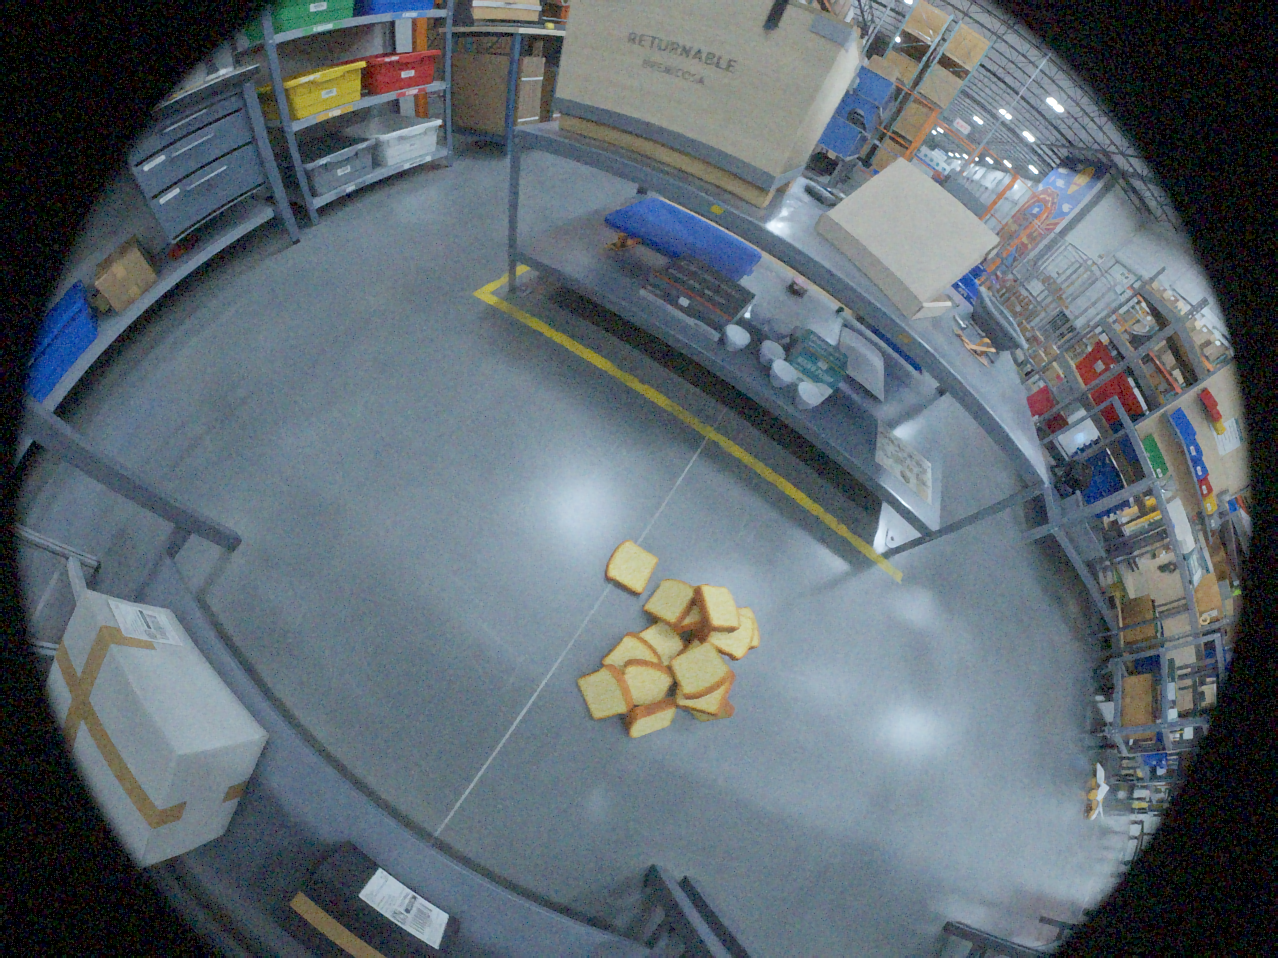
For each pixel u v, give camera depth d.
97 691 0.170
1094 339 2.049
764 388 1.042
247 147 0.614
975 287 1.293
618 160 0.683
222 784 0.297
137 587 0.400
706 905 0.518
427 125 1.289
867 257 0.692
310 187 1.087
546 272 1.090
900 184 0.595
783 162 0.583
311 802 0.400
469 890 0.414
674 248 1.233
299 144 1.058
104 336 0.517
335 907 0.261
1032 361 2.766
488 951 0.358
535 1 1.099
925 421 1.256
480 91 1.439
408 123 1.382
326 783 0.427
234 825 0.312
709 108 0.542
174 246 0.695
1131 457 1.271
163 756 0.197
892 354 1.400
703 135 0.603
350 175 1.195
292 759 0.422
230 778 0.317
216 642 0.447
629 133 0.685
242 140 0.573
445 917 0.364
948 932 0.555
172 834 0.169
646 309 1.062
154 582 0.425
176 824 0.182
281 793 0.385
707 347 1.053
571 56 0.517
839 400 1.124
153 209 0.431
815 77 0.393
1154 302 0.738
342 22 0.482
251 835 0.319
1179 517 0.737
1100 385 1.210
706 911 0.503
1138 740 0.898
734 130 0.565
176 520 0.468
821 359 0.992
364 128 1.287
